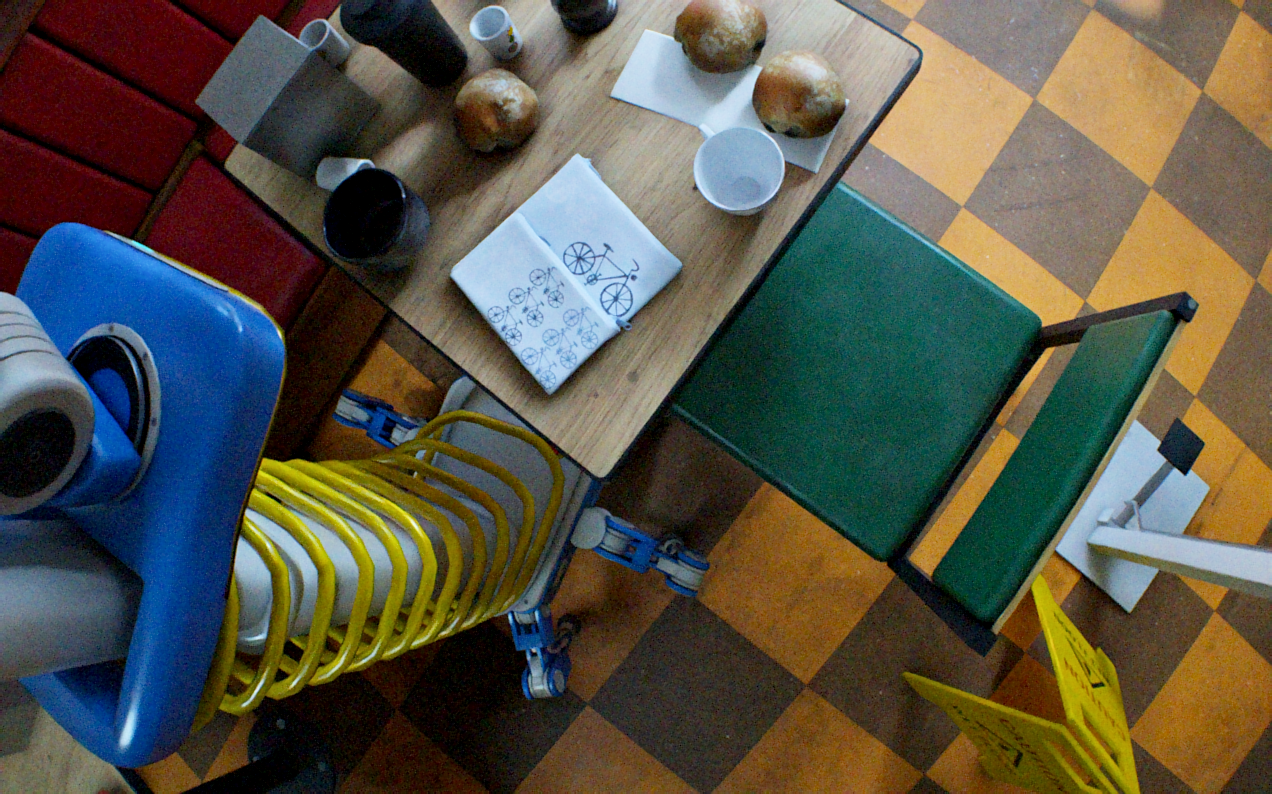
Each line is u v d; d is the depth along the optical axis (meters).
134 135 1.281
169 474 0.538
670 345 0.893
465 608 1.125
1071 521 0.715
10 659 0.450
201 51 1.287
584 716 1.653
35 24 0.964
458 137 0.965
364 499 0.981
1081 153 1.496
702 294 0.889
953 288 1.101
